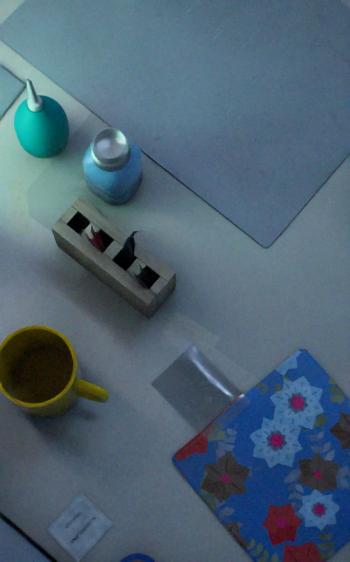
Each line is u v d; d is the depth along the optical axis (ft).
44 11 3.654
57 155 3.501
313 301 3.367
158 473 3.197
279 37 3.640
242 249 3.415
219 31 3.643
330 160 3.506
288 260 3.406
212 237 3.425
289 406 3.257
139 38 3.629
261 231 3.428
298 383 3.279
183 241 3.419
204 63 3.605
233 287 3.376
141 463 3.205
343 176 3.497
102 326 3.331
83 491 3.178
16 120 3.280
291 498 3.174
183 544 3.137
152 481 3.190
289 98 3.571
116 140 3.184
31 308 3.344
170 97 3.565
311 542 3.137
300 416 3.249
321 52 3.625
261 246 3.419
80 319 3.336
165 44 3.624
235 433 3.229
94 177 3.276
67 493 3.175
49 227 3.426
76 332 3.323
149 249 3.409
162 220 3.440
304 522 3.154
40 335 3.098
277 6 3.676
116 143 3.182
